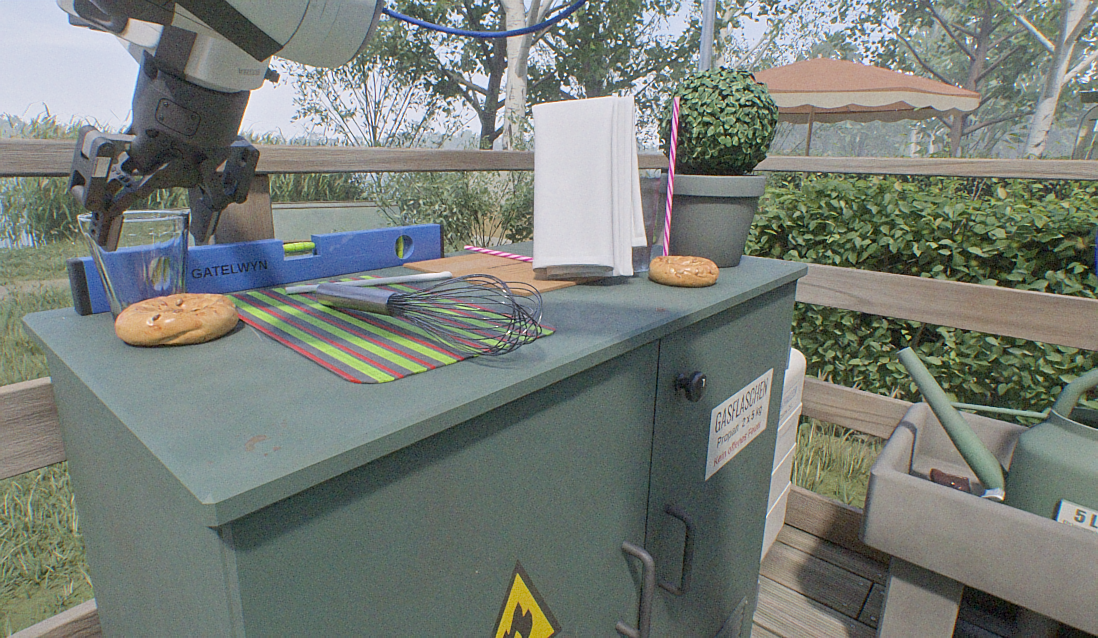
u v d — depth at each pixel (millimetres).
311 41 363
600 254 691
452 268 786
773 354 873
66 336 490
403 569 380
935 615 953
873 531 965
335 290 567
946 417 1012
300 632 329
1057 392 2278
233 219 679
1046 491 889
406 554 380
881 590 1260
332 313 566
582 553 551
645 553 595
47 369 3778
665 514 680
